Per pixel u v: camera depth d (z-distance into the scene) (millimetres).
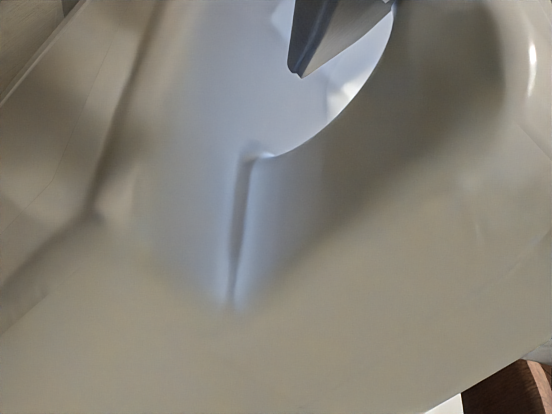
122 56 109
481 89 68
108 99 99
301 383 83
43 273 79
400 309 75
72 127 111
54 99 143
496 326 77
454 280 73
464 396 260
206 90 100
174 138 88
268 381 82
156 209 79
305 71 95
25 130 150
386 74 82
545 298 75
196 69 101
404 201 69
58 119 126
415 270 72
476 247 71
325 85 130
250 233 85
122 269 74
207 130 95
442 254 71
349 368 81
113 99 96
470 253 71
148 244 75
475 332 78
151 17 111
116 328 77
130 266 74
